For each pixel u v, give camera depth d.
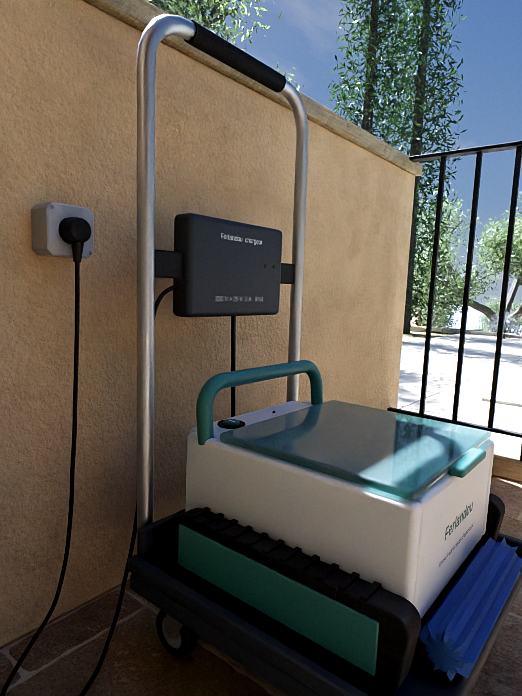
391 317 1.678
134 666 0.705
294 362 0.867
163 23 0.664
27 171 0.679
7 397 0.693
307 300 1.262
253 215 1.060
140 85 0.656
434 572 0.570
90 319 0.781
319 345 1.332
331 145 1.267
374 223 1.502
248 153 1.025
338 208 1.329
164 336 0.904
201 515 0.674
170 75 0.848
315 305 1.294
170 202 0.880
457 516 0.621
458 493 0.612
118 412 0.844
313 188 1.225
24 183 0.678
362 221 1.441
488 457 0.717
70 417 0.773
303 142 0.946
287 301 1.194
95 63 0.739
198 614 0.613
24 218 0.683
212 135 0.941
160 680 0.682
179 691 0.664
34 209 0.683
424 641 0.533
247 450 0.650
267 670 0.546
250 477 0.640
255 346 1.116
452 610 0.565
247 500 0.647
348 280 1.416
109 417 0.830
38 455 0.739
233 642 0.580
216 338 1.013
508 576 0.660
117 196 0.794
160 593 0.664
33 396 0.723
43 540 0.761
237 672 0.701
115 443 0.846
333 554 0.567
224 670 0.704
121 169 0.794
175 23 0.679
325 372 1.374
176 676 0.690
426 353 1.639
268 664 0.547
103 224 0.780
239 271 0.829
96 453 0.818
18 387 0.704
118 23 0.761
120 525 0.875
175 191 0.886
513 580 0.653
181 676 0.690
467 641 0.526
